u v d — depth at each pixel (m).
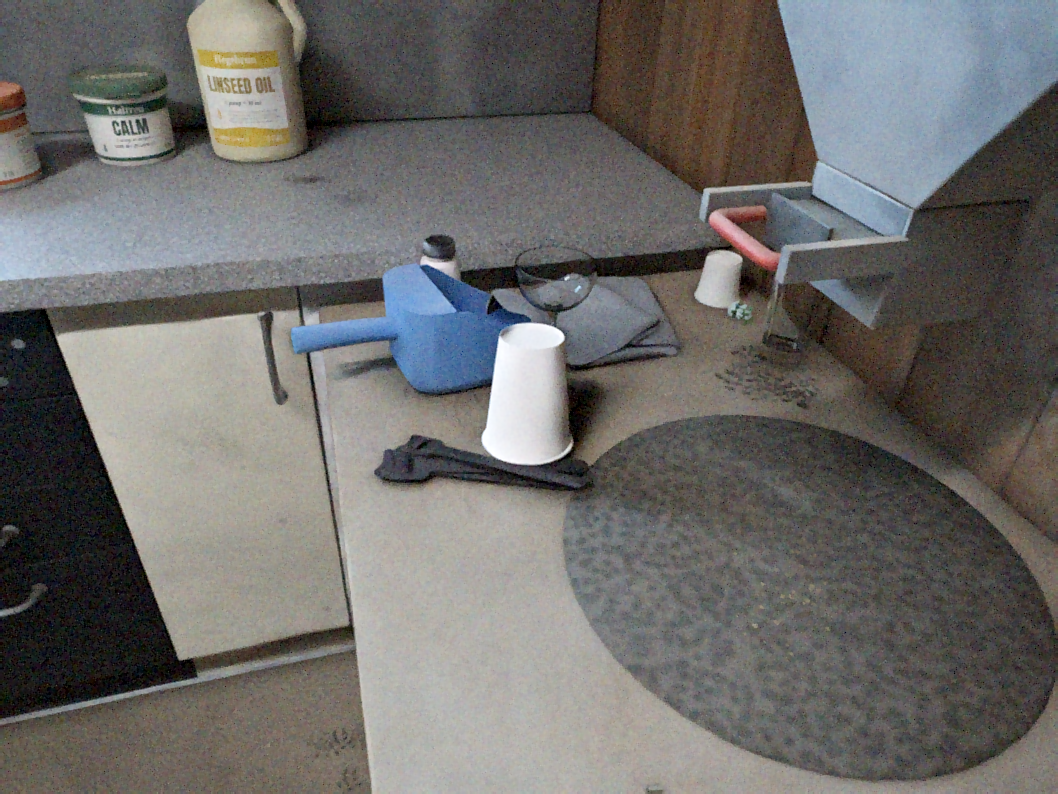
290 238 0.962
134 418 1.021
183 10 1.258
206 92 1.160
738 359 0.883
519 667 0.525
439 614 0.561
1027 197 0.415
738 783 0.462
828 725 0.492
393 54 1.386
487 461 0.693
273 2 1.287
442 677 0.517
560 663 0.529
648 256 1.107
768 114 0.966
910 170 0.396
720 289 0.982
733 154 1.057
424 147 1.312
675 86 1.194
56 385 0.964
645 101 1.306
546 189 1.151
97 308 0.924
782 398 0.818
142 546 1.145
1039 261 0.630
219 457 1.094
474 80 1.452
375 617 0.557
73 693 1.365
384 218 1.030
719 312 0.981
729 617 0.563
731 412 0.792
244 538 1.192
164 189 1.094
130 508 1.100
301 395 1.074
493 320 0.912
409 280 0.796
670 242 1.056
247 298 0.970
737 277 0.980
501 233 0.999
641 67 1.304
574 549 0.615
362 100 1.415
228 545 1.191
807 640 0.548
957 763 0.473
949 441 0.749
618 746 0.479
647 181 1.198
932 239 0.416
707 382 0.840
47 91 1.268
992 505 0.684
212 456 1.090
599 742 0.481
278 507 1.176
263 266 0.912
